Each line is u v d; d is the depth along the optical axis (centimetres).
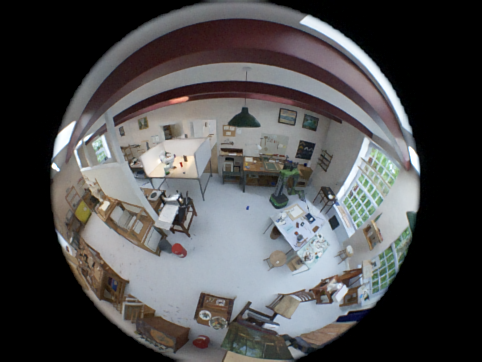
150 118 283.5
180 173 288.9
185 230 213.1
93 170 111.2
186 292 136.2
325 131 277.7
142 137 328.7
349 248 141.9
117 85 15.8
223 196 348.3
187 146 351.3
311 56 13.0
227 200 335.8
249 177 383.5
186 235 239.6
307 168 346.8
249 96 208.4
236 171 369.6
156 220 171.6
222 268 186.7
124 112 116.8
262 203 329.1
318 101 105.5
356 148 164.5
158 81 60.9
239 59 24.6
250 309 114.3
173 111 277.4
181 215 200.7
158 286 129.9
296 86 88.0
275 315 97.1
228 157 379.6
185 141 339.4
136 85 25.4
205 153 308.3
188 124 307.6
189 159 354.1
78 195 123.9
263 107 266.9
